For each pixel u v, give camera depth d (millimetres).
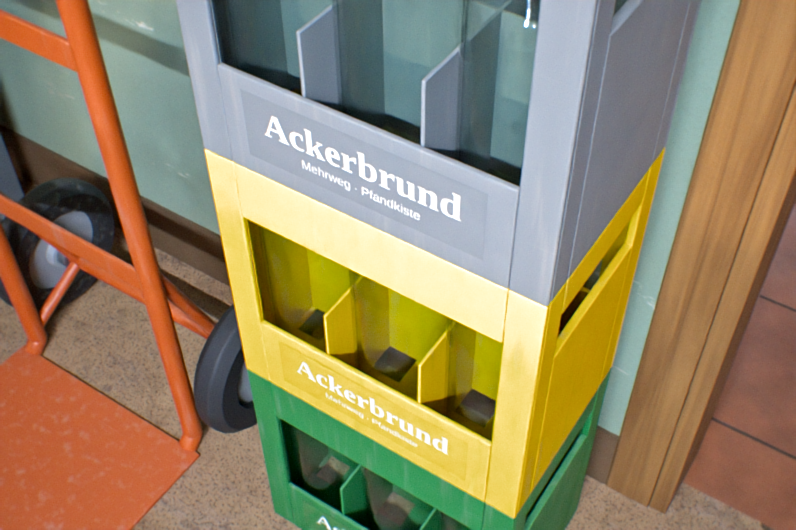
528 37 646
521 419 749
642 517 1174
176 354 1107
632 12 544
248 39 744
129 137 1337
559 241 608
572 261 657
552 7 499
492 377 914
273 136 701
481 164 726
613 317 867
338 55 677
